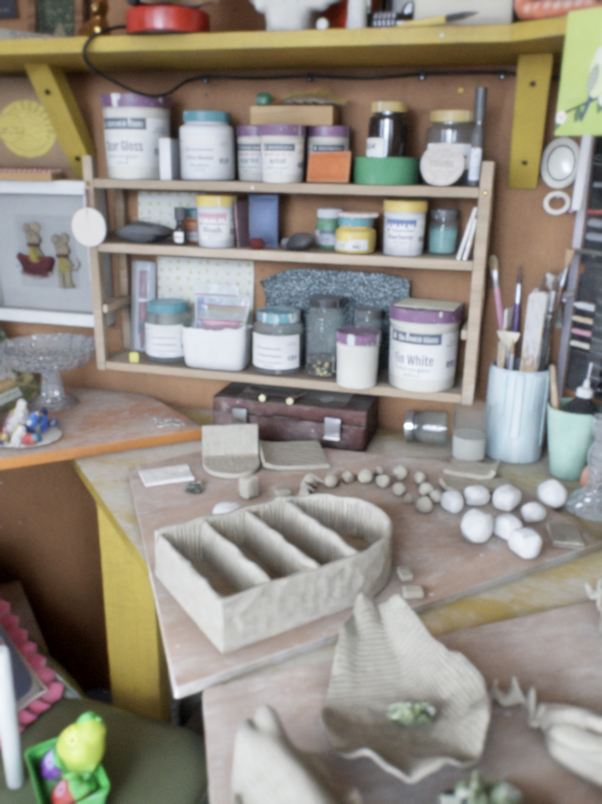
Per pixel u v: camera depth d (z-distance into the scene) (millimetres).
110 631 1178
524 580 863
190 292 1369
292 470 1128
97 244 1259
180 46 1010
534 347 1142
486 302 1232
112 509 1022
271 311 1261
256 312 1349
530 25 876
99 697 1632
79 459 1188
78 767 875
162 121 1216
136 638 1168
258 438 1278
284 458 1154
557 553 900
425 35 924
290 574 800
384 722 627
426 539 929
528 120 1070
